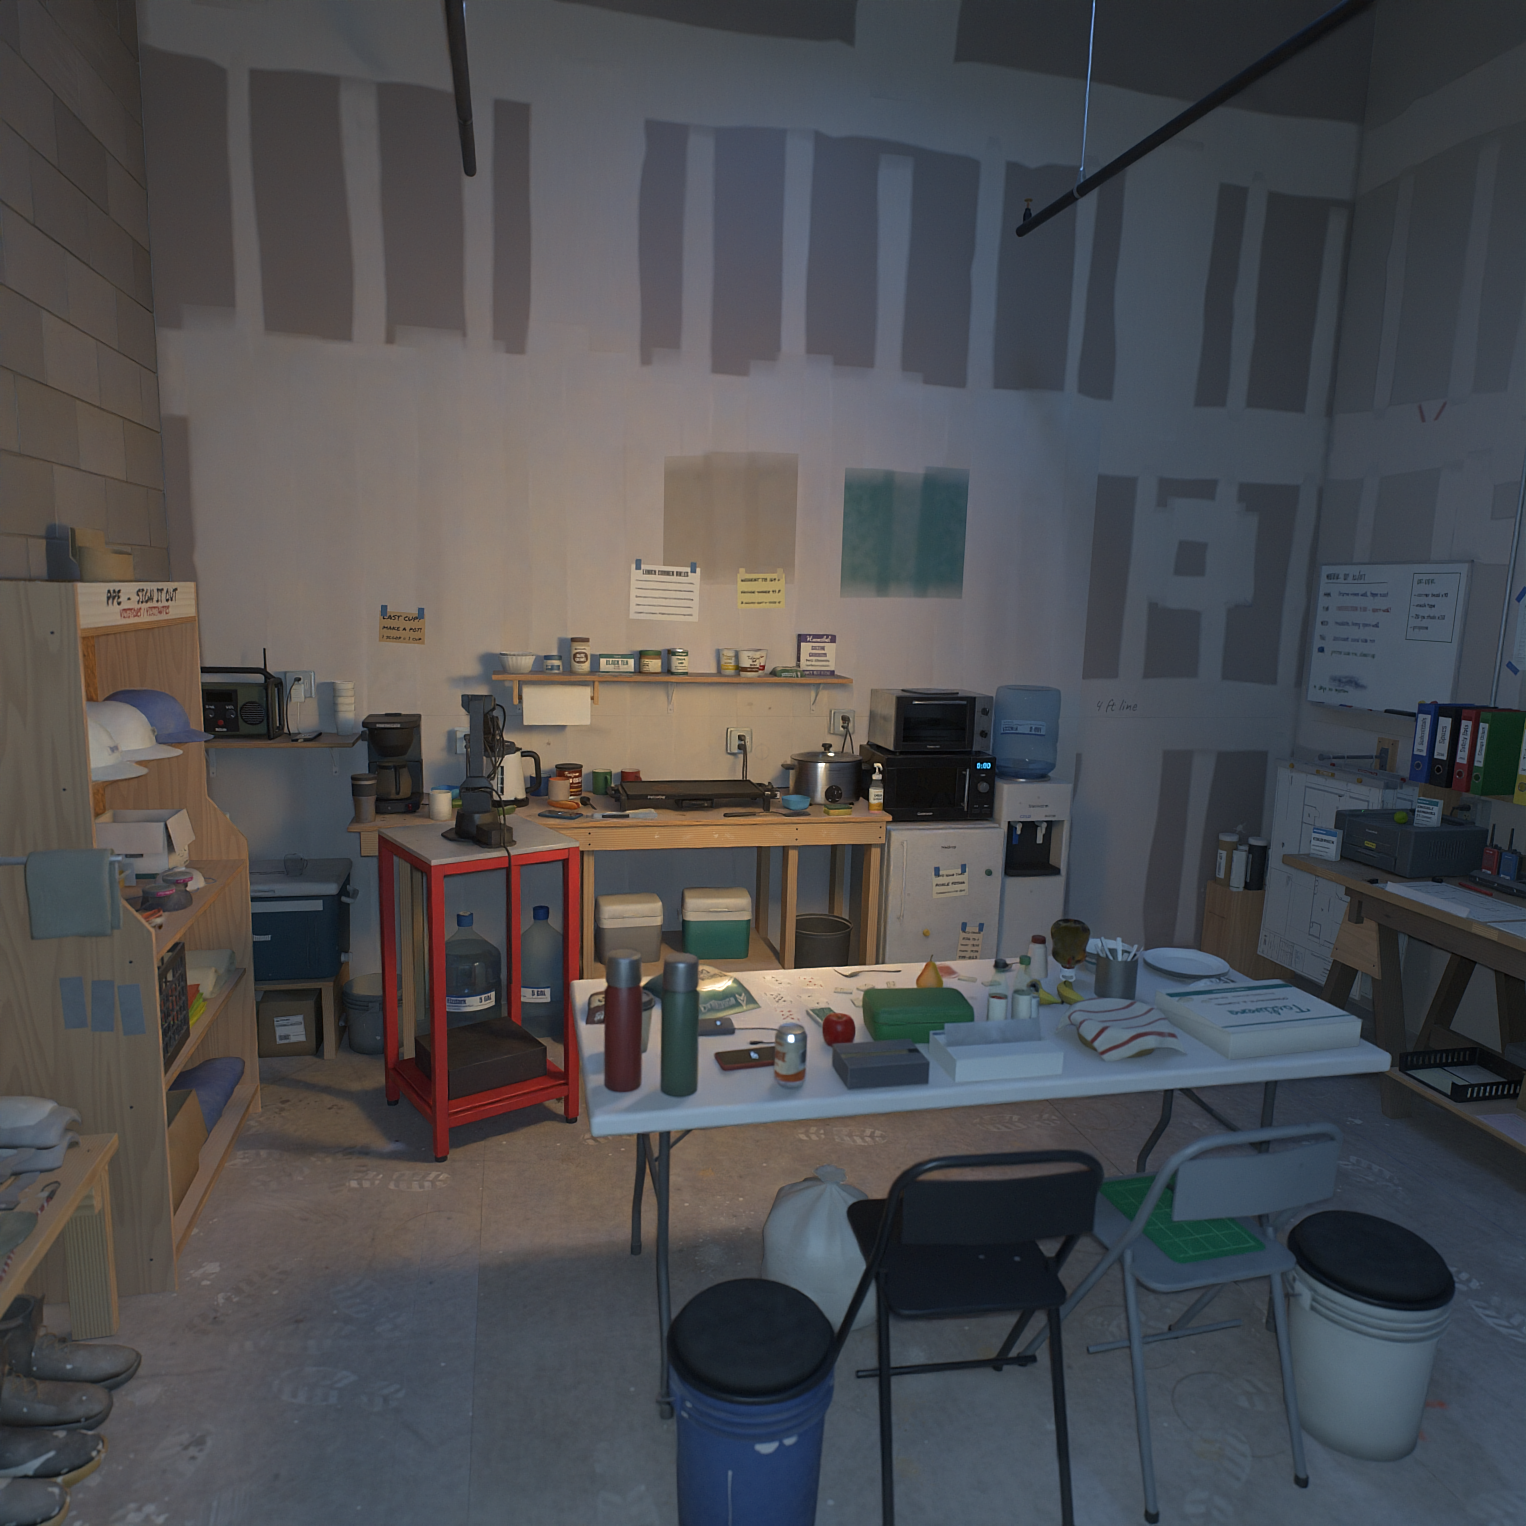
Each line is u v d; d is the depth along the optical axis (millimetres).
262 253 3912
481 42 3954
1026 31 4380
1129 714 4996
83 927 2400
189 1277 2747
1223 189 4676
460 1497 2116
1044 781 4503
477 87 3975
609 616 4398
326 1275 2773
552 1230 2994
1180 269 4692
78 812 2466
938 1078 2315
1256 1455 2279
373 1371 2444
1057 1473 2217
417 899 4310
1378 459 4707
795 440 4446
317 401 4030
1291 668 5146
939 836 4291
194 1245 2880
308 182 3907
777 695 4609
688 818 4012
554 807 4136
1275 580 5049
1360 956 3902
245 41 3791
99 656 3269
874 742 4551
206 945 3475
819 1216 2618
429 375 4100
